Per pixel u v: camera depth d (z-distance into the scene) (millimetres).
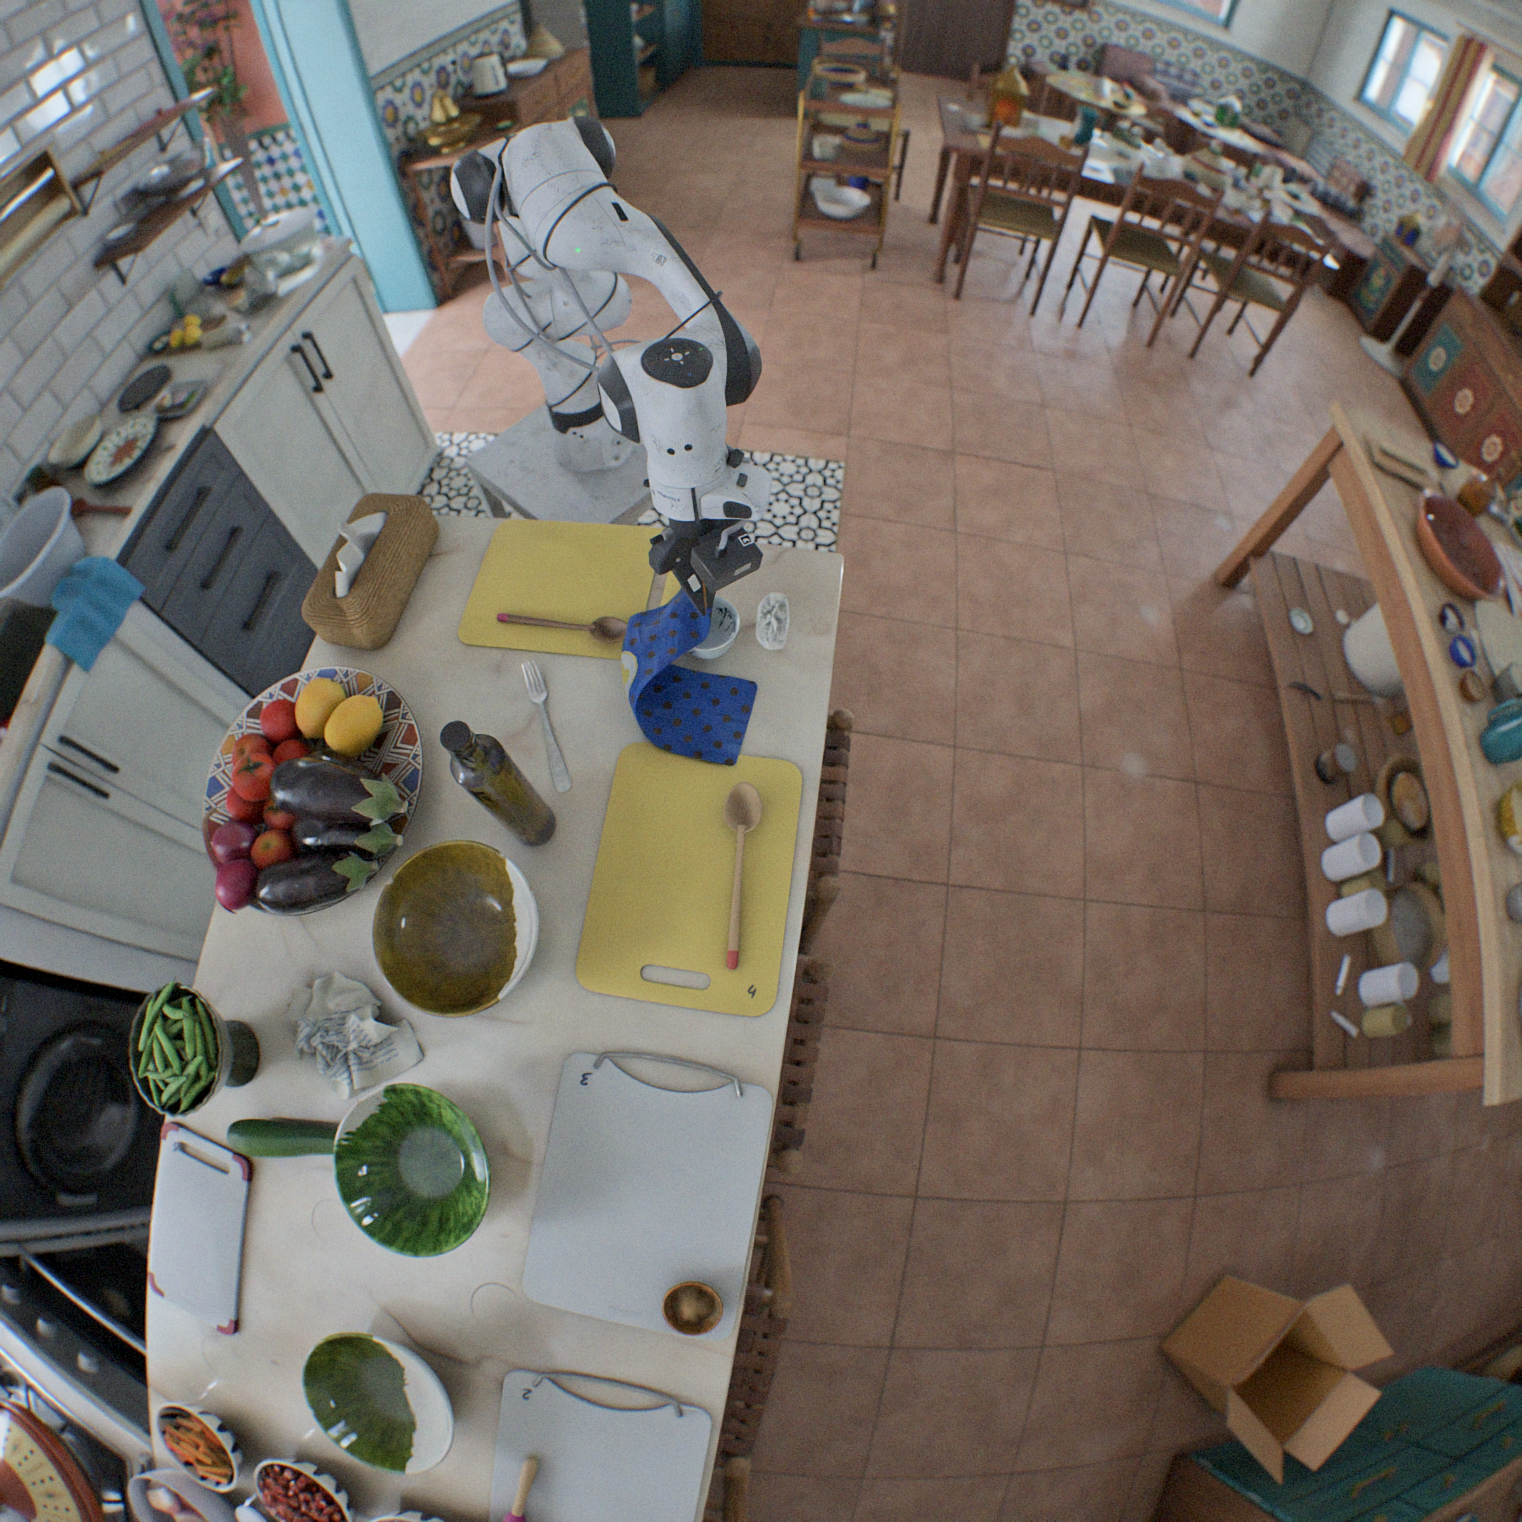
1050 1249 1407
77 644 1072
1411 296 2788
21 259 880
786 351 2710
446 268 2907
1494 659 1154
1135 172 2300
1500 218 1938
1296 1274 1290
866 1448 1194
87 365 1247
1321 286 3418
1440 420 2660
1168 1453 1092
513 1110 745
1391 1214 1314
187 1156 677
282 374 1547
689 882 859
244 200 2649
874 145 2685
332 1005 780
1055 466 2455
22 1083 922
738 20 4223
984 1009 1673
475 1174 675
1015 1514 1062
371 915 838
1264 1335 1007
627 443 1339
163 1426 450
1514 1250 1115
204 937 1561
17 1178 841
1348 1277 1251
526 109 2463
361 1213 622
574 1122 735
